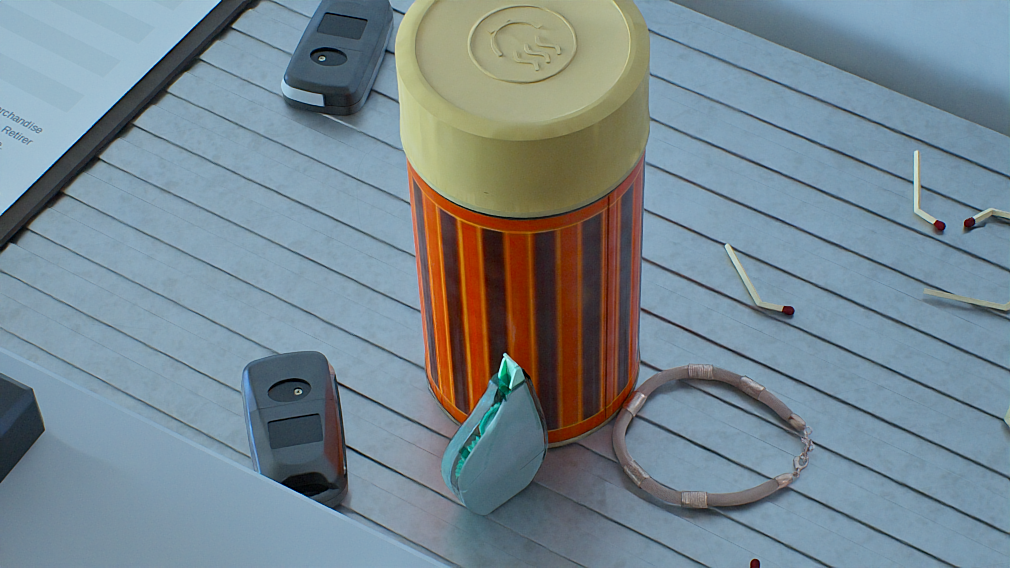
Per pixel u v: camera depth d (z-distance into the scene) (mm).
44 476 357
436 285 805
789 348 885
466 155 729
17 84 981
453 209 757
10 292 916
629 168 755
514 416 806
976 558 823
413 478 852
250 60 992
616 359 838
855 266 912
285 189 944
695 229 924
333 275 917
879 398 869
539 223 751
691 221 927
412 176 773
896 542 830
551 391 830
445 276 793
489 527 839
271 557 347
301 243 926
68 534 350
